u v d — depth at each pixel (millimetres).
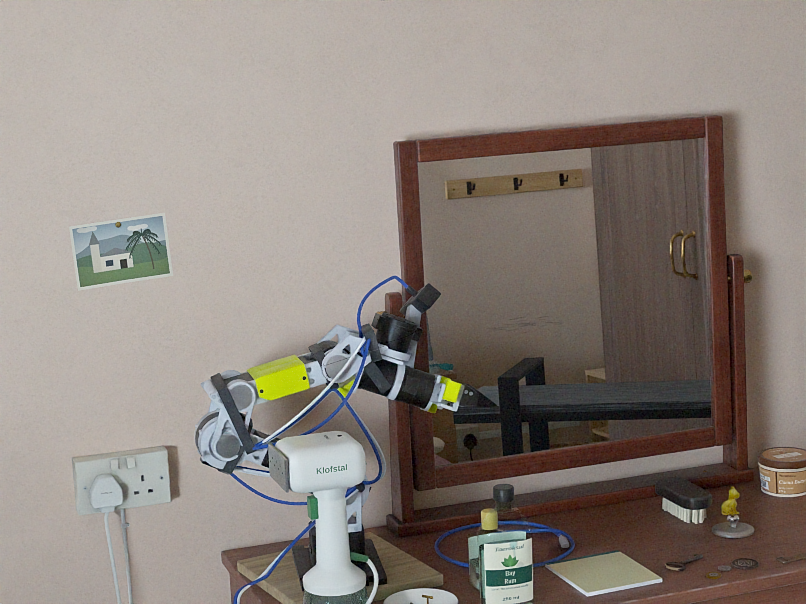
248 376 2611
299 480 2391
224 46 2729
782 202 3114
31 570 2777
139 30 2681
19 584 2774
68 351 2733
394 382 2645
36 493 2757
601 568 2688
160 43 2695
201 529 2860
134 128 2705
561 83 2930
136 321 2761
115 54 2675
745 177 3079
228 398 2565
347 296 2871
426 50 2841
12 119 2641
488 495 3023
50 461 2755
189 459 2831
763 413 3180
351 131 2823
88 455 2770
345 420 2909
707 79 3020
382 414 2930
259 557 2764
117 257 2731
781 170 3101
